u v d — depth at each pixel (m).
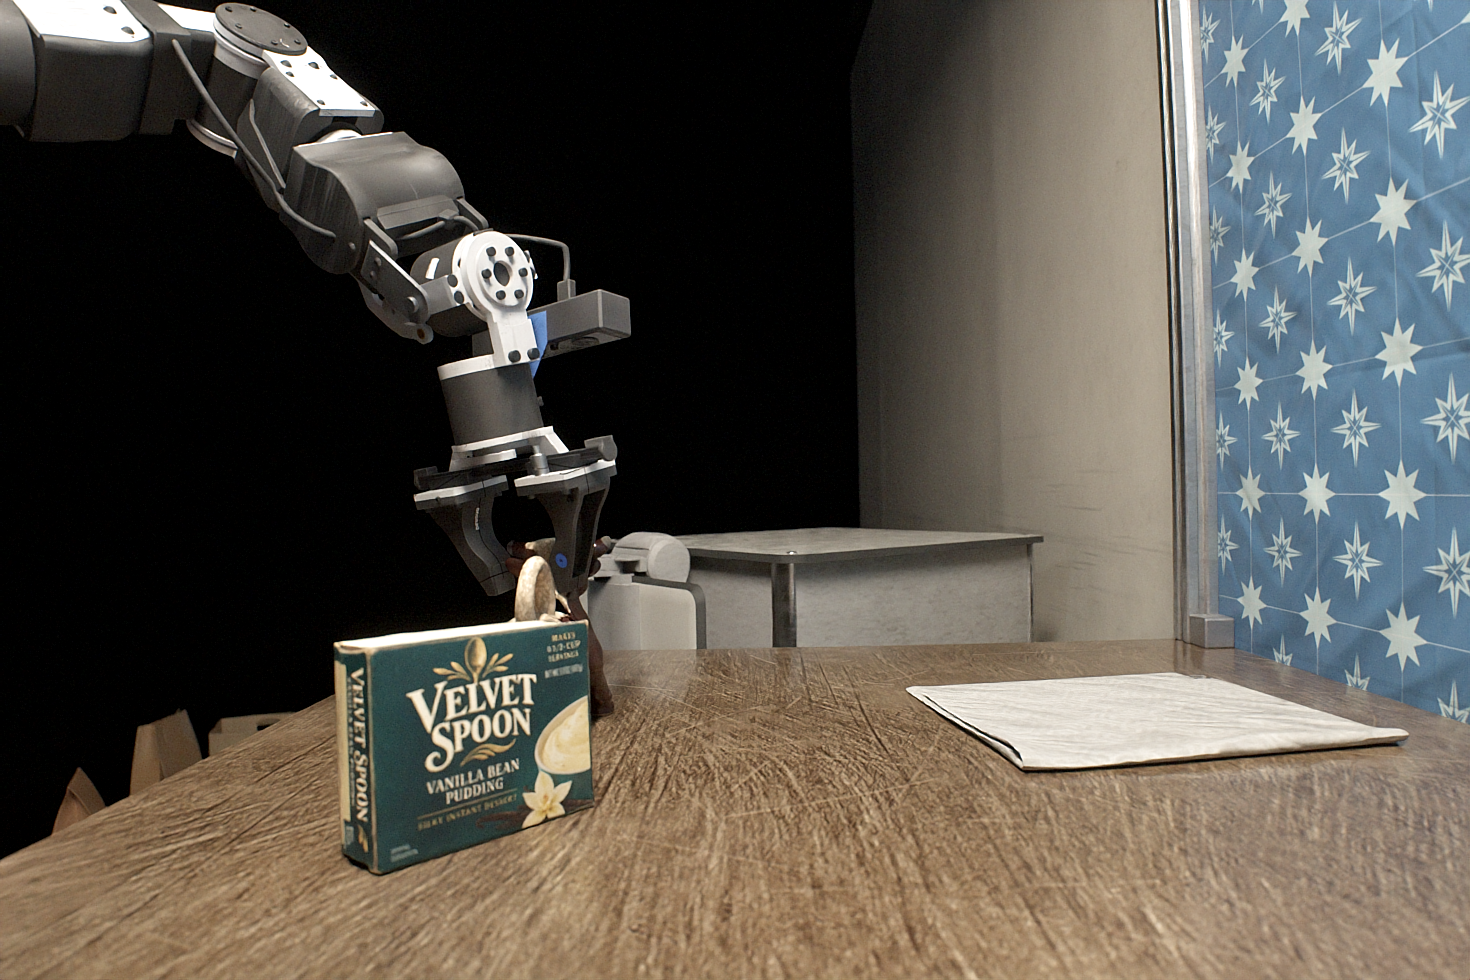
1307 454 0.680
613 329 0.584
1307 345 0.676
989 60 1.608
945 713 0.580
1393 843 0.354
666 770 0.485
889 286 2.625
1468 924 0.284
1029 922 0.304
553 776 0.412
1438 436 0.542
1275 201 0.711
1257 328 0.745
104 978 0.270
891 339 2.614
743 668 0.759
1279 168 0.704
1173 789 0.432
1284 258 0.702
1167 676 0.674
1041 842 0.374
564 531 0.549
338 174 0.523
